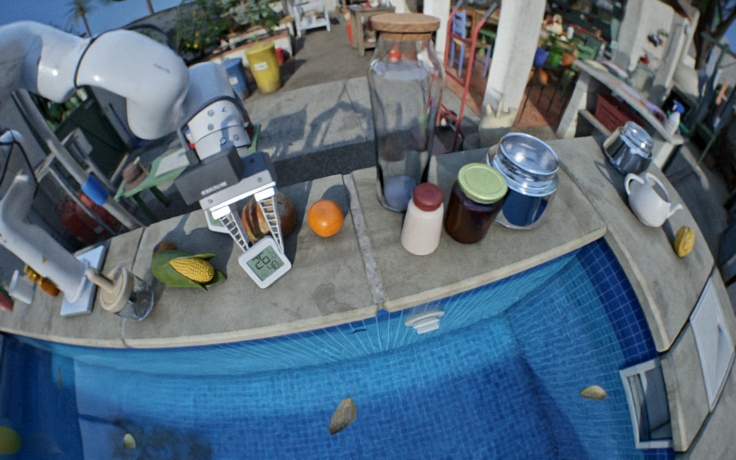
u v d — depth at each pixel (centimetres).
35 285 36.6
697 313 19.0
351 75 296.2
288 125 230.9
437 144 193.0
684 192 141.4
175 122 25.4
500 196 28.5
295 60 368.0
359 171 49.1
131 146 258.9
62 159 24.7
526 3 112.3
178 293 35.8
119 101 229.7
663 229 33.2
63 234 136.6
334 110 239.9
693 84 154.2
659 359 21.0
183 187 21.1
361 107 239.0
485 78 276.7
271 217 34.8
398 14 22.6
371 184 46.7
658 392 20.9
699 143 206.5
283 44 358.3
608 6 198.6
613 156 45.2
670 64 129.3
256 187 30.2
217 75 25.9
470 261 35.7
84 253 43.0
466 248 37.1
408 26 19.4
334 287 35.2
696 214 120.8
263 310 33.6
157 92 17.5
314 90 276.6
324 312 33.1
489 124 109.1
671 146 88.9
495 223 39.3
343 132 213.4
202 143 26.8
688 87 172.5
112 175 222.7
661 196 32.6
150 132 23.2
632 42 123.7
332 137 210.1
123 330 31.6
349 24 354.1
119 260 40.7
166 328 32.0
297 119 236.3
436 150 188.4
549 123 210.6
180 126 19.9
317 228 36.8
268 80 275.6
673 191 39.2
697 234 29.3
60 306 33.0
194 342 31.7
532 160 37.9
